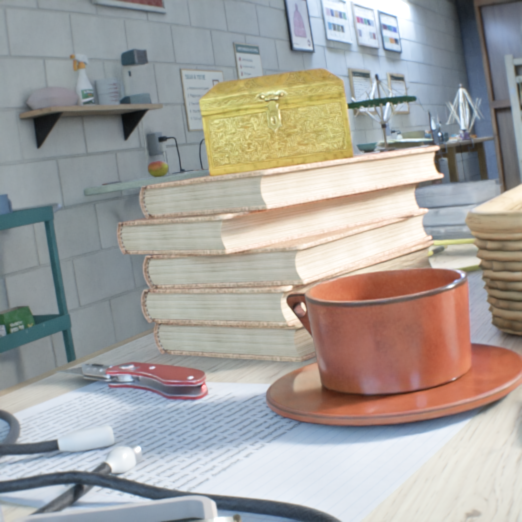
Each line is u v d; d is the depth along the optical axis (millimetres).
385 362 456
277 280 626
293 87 668
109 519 241
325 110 668
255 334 644
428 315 453
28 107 3313
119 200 3812
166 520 242
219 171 684
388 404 444
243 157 680
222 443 457
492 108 9552
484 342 593
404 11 7976
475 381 460
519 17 9348
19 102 3263
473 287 812
